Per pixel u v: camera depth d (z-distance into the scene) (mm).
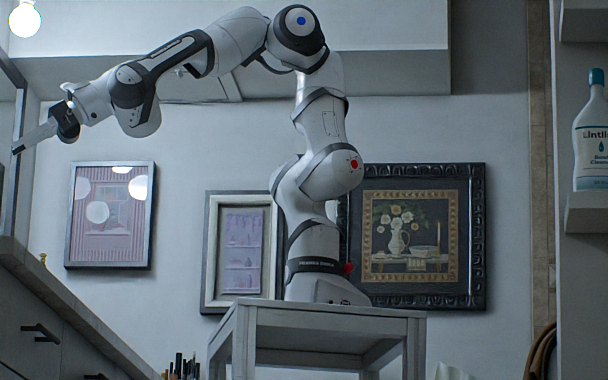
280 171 3425
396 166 4458
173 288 4445
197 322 4406
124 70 3251
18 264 2627
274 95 4579
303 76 3453
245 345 3053
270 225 4435
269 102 4593
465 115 4515
